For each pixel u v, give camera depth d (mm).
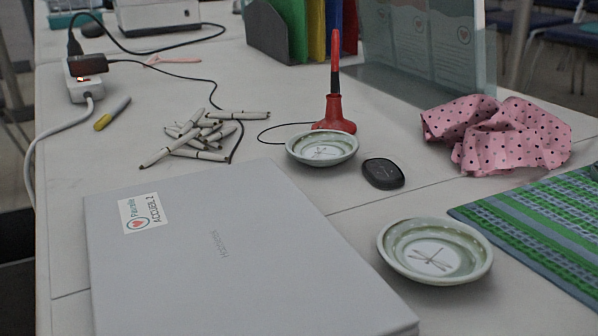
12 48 3813
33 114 2962
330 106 689
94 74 921
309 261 410
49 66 1118
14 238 1397
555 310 380
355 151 600
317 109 804
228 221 471
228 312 361
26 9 3743
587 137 661
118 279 401
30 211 1386
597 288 396
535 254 437
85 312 398
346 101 834
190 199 512
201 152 644
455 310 383
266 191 520
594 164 567
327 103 691
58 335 376
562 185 544
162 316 361
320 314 355
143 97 893
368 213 512
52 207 550
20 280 1183
